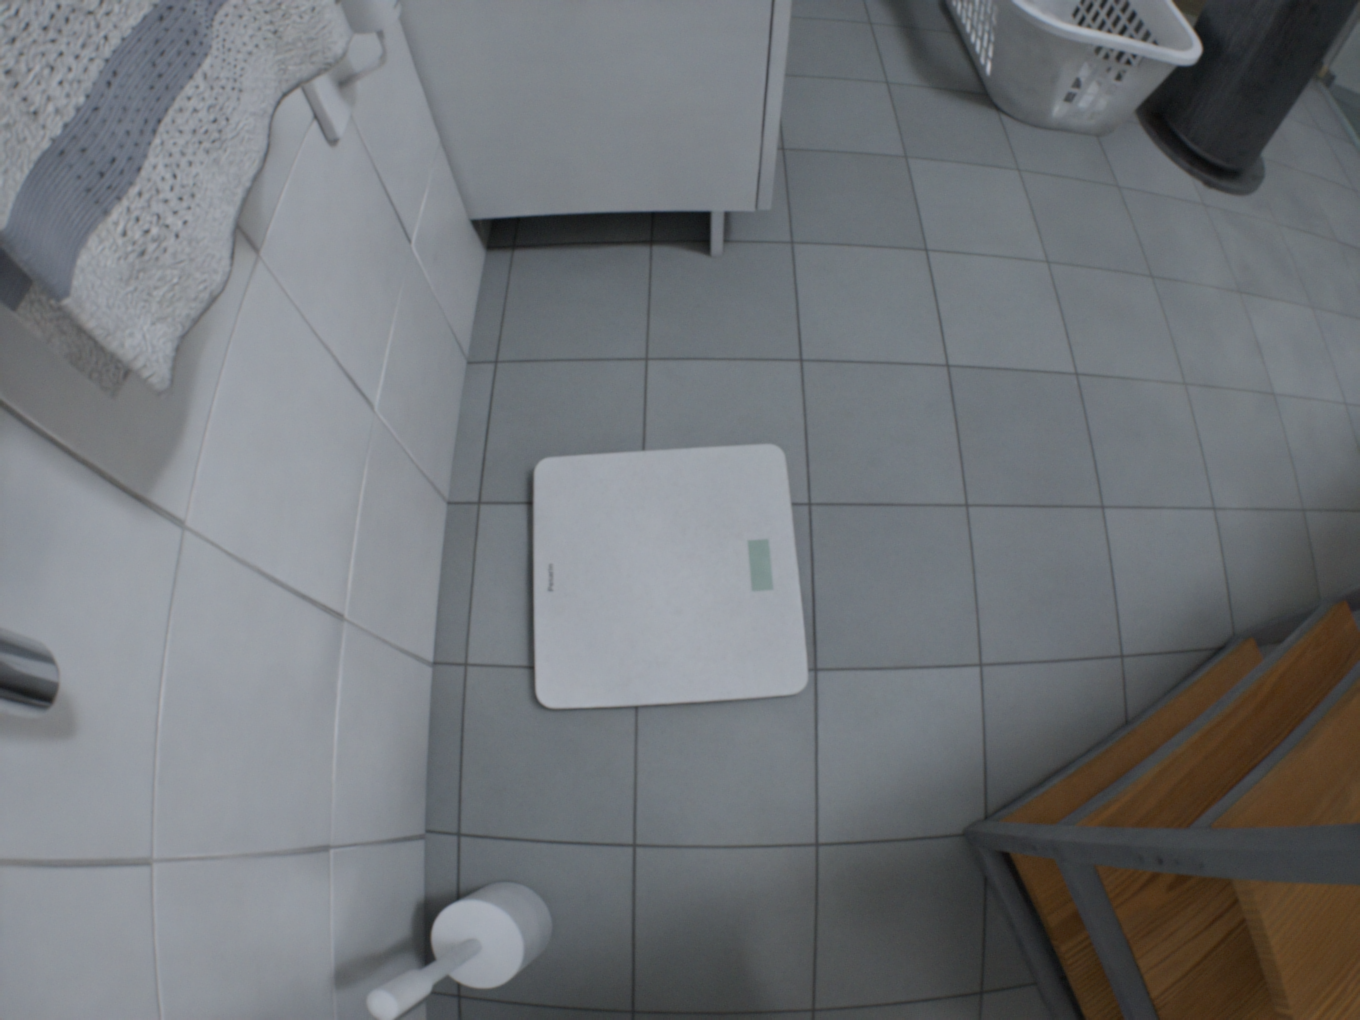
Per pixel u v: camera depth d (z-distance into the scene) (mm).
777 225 1088
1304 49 803
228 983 389
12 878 226
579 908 793
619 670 859
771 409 988
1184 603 891
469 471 967
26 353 261
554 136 842
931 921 777
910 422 980
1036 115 1144
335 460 628
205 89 234
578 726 862
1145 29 1044
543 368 1014
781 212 1097
